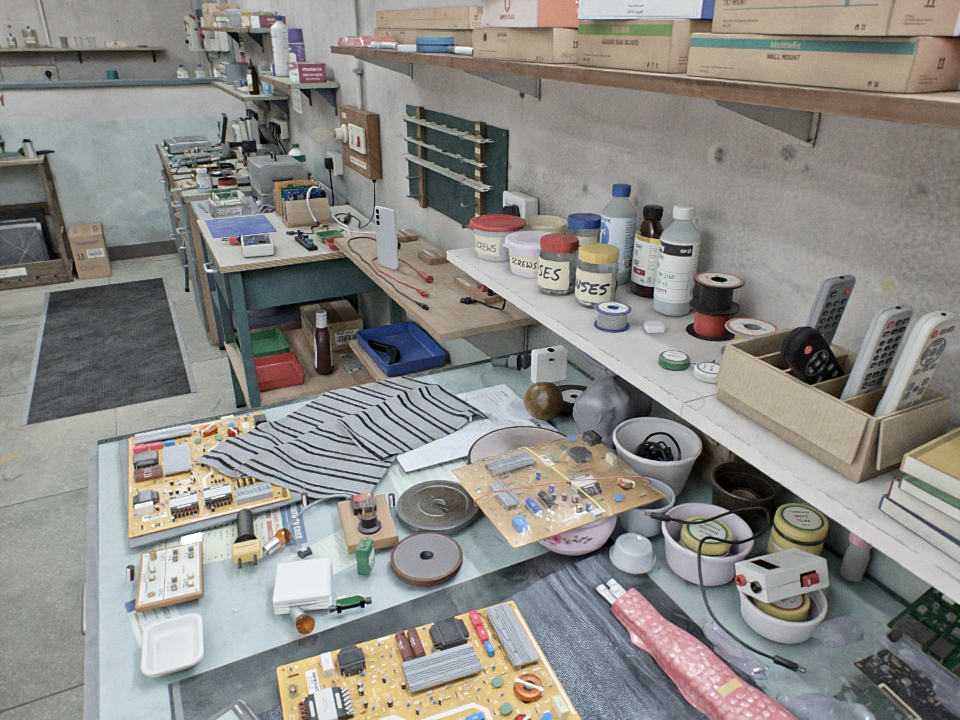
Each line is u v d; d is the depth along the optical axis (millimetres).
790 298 989
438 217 2094
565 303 1161
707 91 763
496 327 1597
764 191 994
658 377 917
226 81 4220
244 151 3420
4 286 4267
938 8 580
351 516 1026
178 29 6416
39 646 1832
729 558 897
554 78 1021
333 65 2764
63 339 3614
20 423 2849
